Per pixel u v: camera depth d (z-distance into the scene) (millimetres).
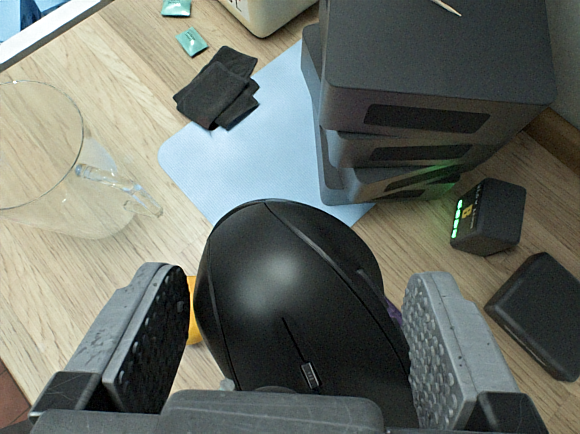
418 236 435
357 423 51
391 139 285
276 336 115
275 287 115
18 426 670
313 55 371
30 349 396
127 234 434
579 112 431
